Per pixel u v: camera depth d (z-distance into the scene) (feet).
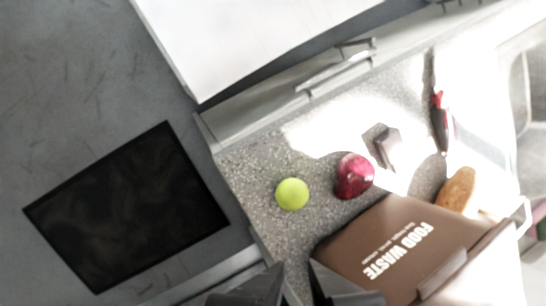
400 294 0.765
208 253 4.358
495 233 0.733
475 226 0.810
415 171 1.309
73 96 3.324
